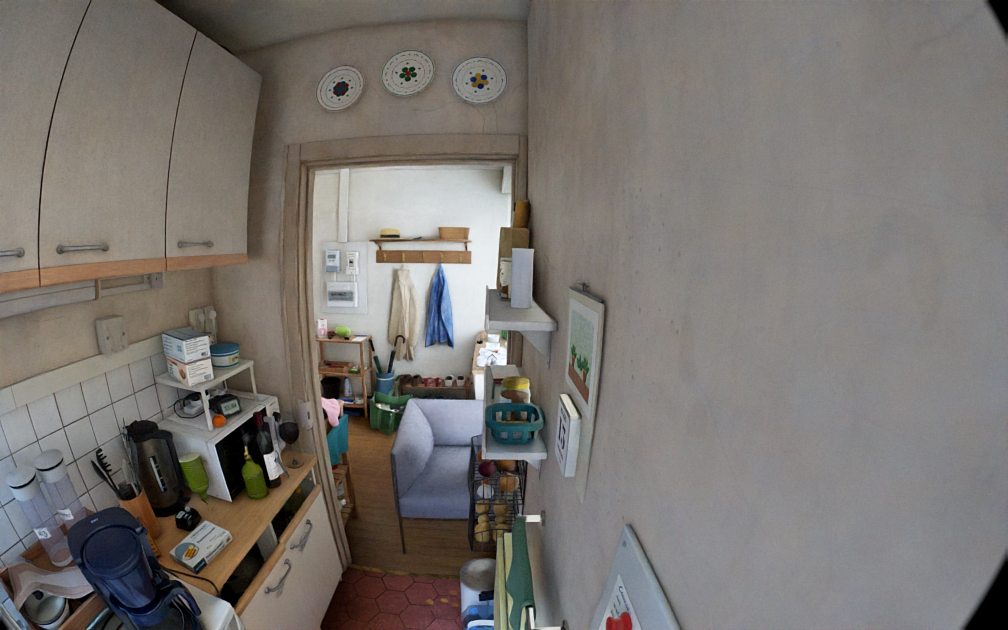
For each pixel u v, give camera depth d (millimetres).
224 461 918
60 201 361
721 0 136
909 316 61
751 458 139
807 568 80
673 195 239
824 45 78
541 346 751
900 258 65
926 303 54
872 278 78
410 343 3536
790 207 122
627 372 326
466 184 3461
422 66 1184
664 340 254
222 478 896
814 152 102
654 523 229
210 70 756
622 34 297
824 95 88
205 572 598
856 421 80
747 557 120
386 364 3698
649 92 260
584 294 466
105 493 591
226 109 886
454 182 3459
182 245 778
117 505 626
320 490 1335
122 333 755
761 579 104
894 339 67
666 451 232
